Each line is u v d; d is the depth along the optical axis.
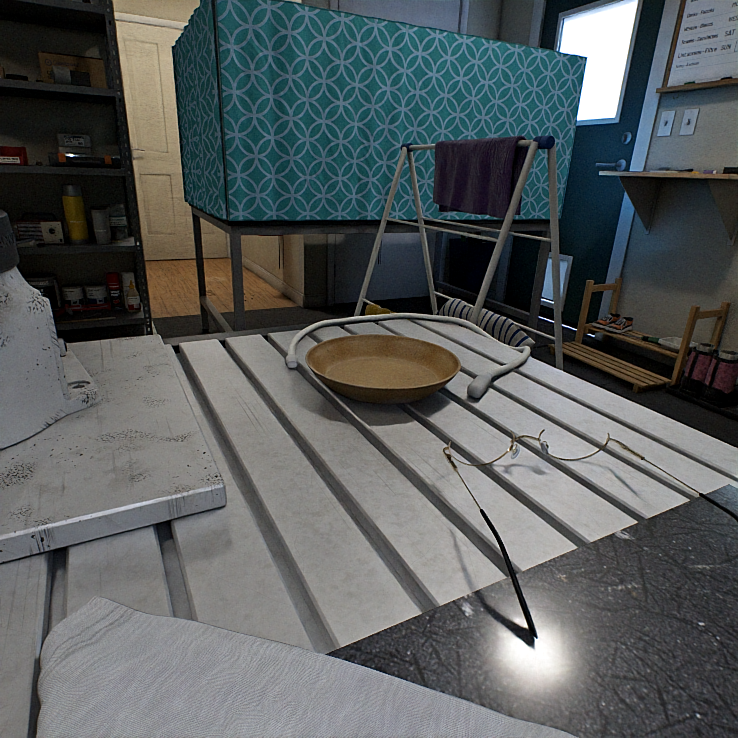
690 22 2.402
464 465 0.355
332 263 3.539
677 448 0.392
